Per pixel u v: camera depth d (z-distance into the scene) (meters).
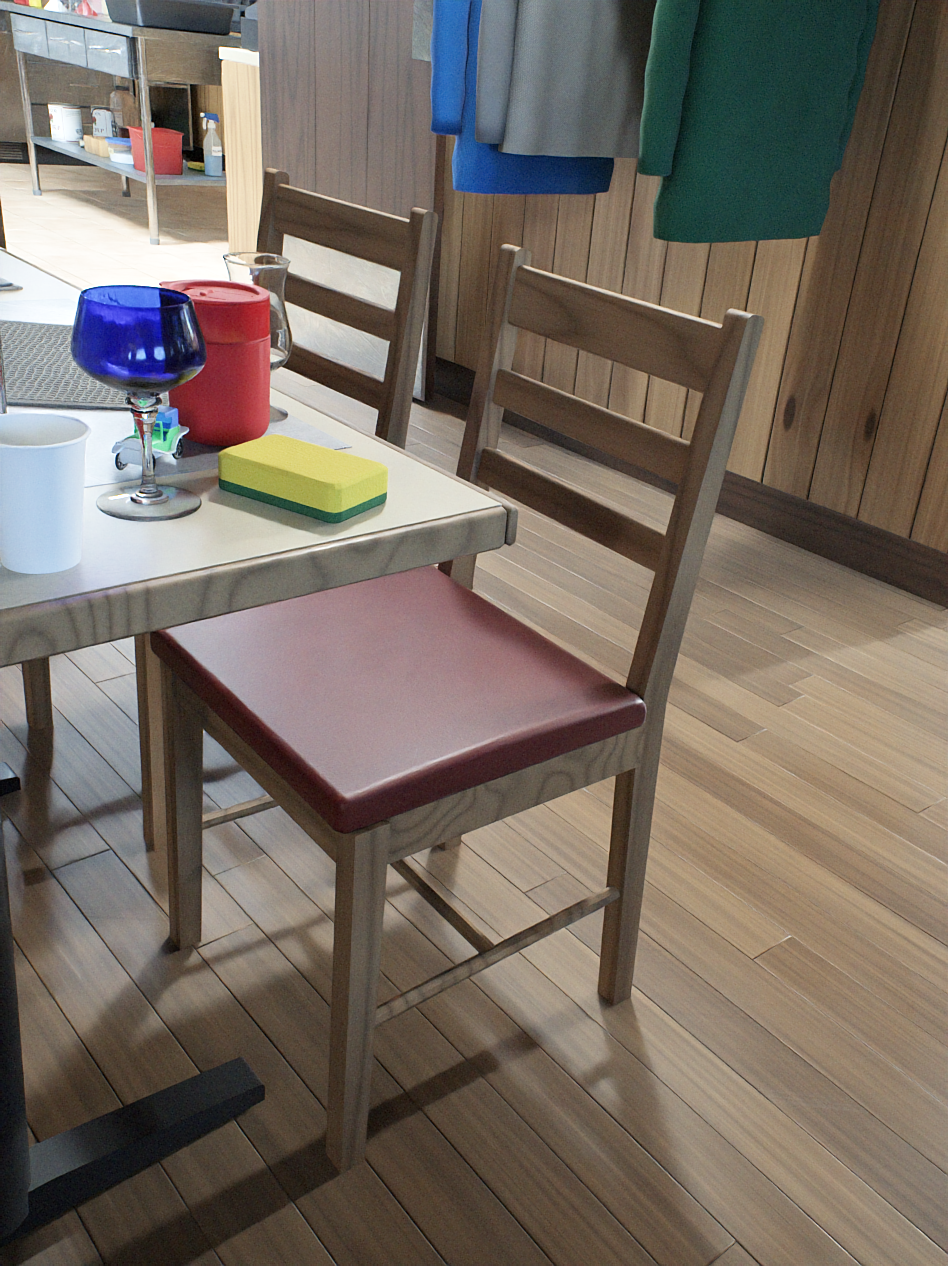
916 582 2.802
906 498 2.783
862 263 2.745
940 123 2.551
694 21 2.236
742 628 2.575
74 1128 1.259
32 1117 1.330
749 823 1.922
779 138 2.438
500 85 2.624
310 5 3.829
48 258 5.414
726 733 2.169
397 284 3.827
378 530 0.889
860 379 2.808
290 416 1.119
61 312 1.391
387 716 1.221
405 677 1.294
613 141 2.838
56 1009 1.465
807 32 2.373
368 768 1.138
